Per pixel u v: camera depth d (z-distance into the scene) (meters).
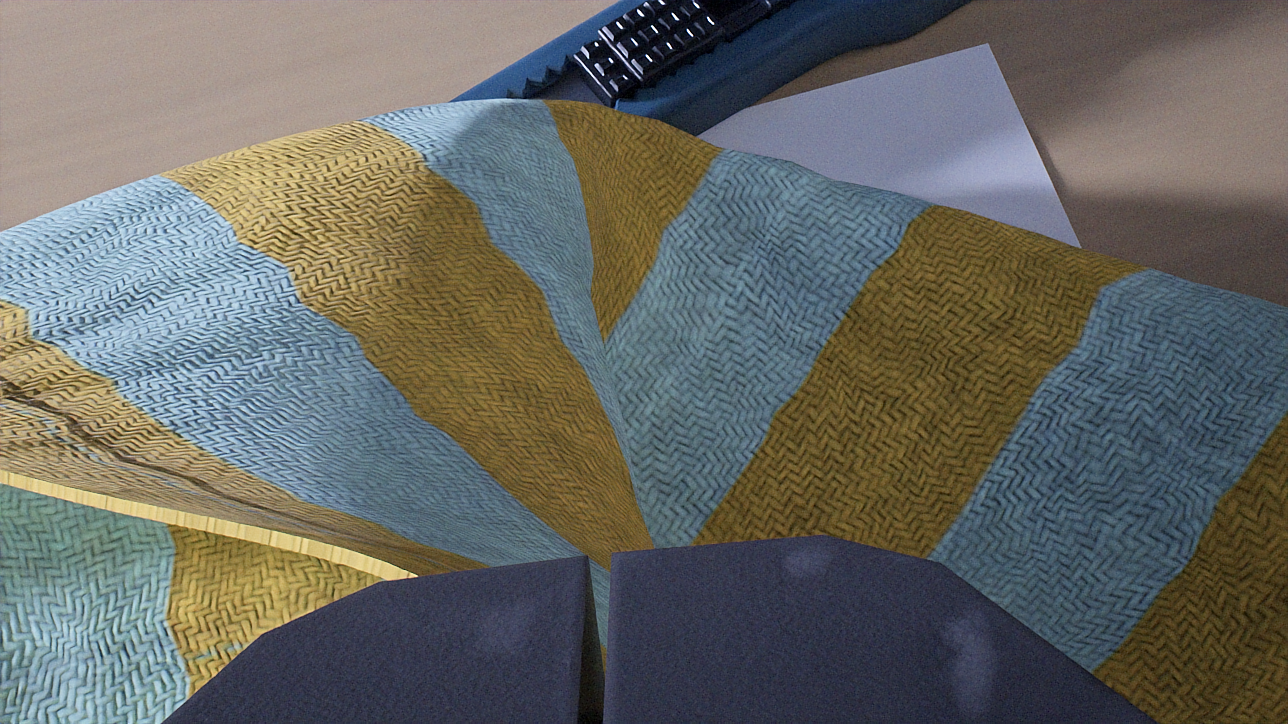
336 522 0.185
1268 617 0.264
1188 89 0.315
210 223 0.255
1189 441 0.275
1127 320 0.284
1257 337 0.280
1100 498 0.276
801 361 0.293
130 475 0.196
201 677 0.283
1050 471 0.279
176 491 0.191
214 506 0.184
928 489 0.283
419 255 0.249
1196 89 0.315
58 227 0.262
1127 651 0.265
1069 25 0.321
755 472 0.289
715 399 0.293
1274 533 0.268
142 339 0.233
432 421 0.222
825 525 0.284
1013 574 0.274
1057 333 0.285
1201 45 0.318
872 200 0.299
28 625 0.287
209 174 0.267
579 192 0.280
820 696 0.120
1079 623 0.269
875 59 0.321
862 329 0.292
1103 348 0.283
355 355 0.231
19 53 0.330
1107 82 0.316
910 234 0.295
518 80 0.313
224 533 0.169
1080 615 0.269
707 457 0.291
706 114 0.313
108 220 0.260
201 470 0.201
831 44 0.318
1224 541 0.269
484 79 0.323
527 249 0.255
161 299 0.241
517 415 0.228
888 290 0.293
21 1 0.334
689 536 0.286
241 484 0.197
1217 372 0.278
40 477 0.192
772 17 0.315
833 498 0.285
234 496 0.192
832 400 0.290
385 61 0.326
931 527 0.280
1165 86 0.316
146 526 0.291
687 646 0.127
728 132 0.316
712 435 0.292
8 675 0.284
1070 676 0.119
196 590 0.288
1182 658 0.264
